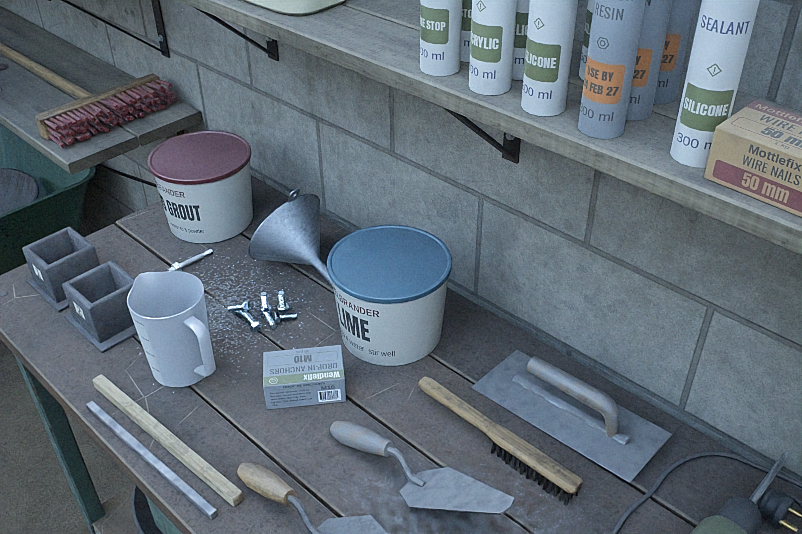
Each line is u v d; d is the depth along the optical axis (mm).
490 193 1297
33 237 2240
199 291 1220
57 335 1333
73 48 2158
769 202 722
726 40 699
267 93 1624
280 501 1019
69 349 1306
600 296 1228
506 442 1095
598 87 793
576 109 879
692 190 754
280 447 1142
